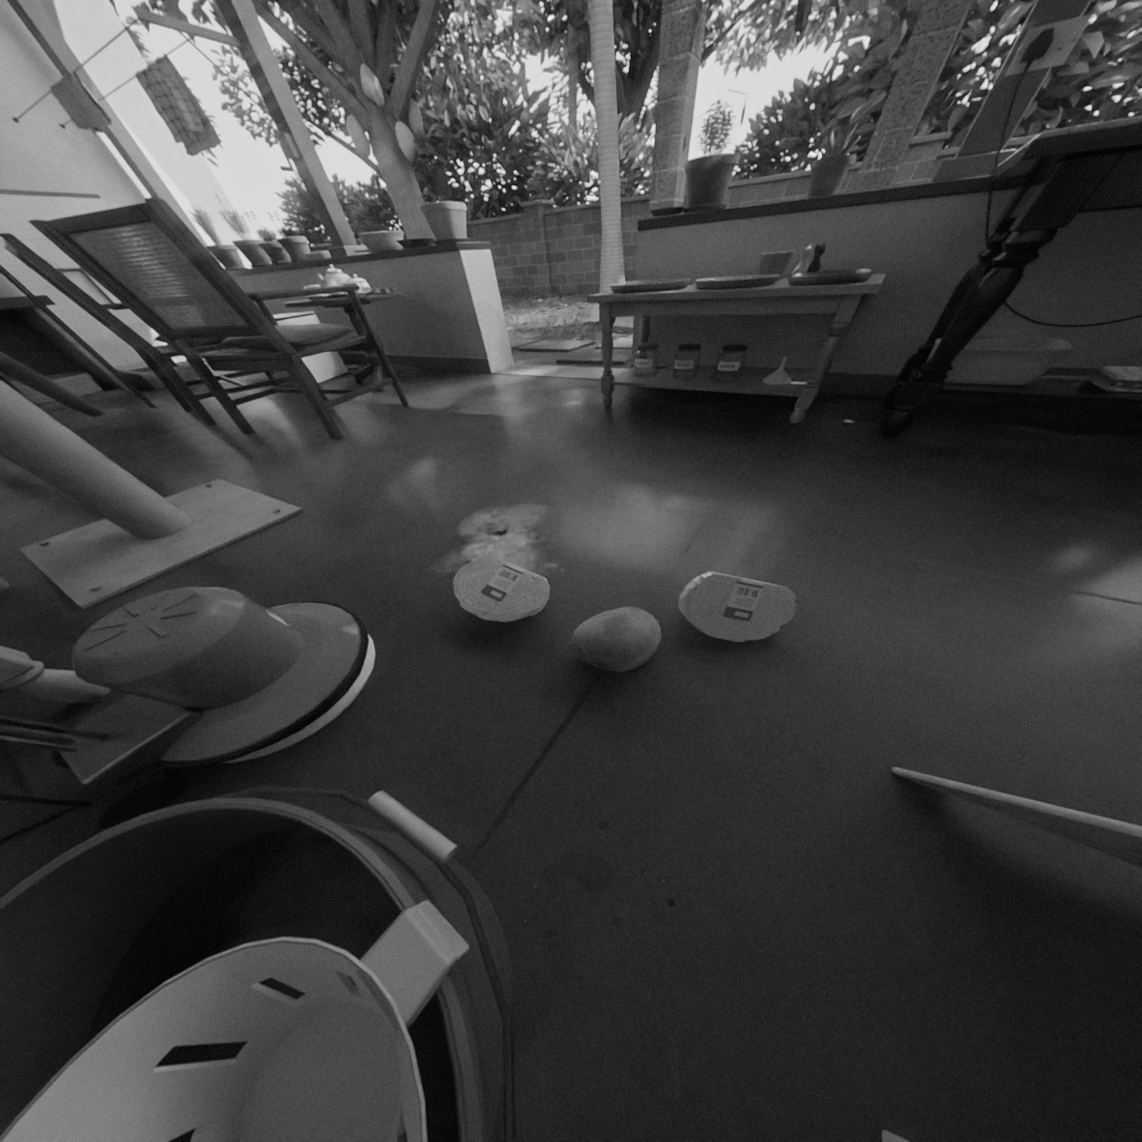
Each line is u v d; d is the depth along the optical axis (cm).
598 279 783.7
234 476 139.0
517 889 41.5
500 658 66.2
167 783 48.2
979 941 36.2
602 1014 34.2
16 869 46.0
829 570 78.5
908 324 141.3
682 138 308.0
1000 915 37.5
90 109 196.1
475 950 28.6
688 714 56.0
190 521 110.3
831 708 55.3
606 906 39.9
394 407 198.8
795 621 68.5
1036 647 61.0
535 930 38.8
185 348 150.0
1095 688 55.1
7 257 242.2
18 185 235.5
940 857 41.3
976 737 50.8
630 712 56.8
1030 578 73.1
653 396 184.1
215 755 48.9
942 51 230.1
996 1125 28.8
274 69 180.3
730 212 138.5
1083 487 96.8
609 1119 30.0
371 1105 22.7
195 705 50.0
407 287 227.3
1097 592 69.2
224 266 292.5
